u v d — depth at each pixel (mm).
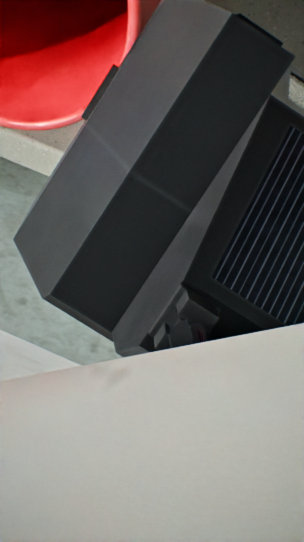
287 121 182
